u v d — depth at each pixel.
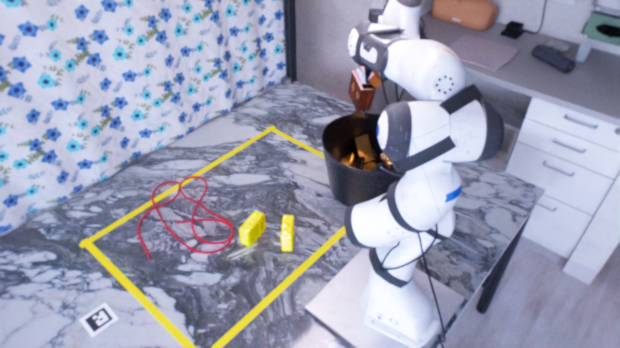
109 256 1.438
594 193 2.087
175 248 1.463
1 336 1.231
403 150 0.772
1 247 1.466
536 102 2.058
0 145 1.402
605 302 2.219
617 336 2.083
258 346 1.207
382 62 0.933
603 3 2.203
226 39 1.907
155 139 1.833
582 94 1.975
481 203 1.623
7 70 1.319
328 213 1.584
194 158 1.817
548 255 2.439
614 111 1.872
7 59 1.308
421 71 0.797
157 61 1.677
